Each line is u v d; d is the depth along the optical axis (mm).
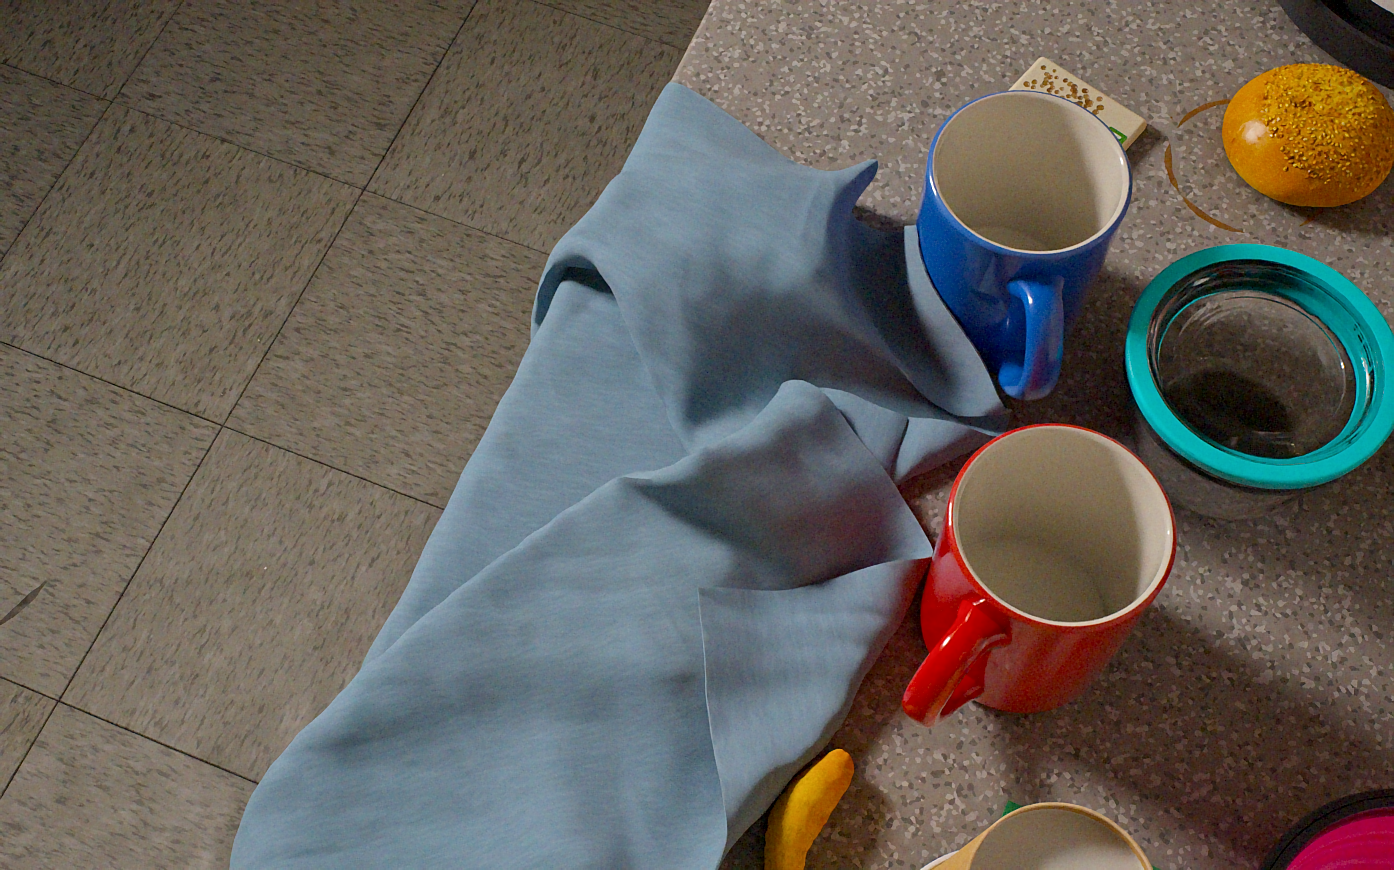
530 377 747
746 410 735
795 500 694
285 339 1794
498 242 1853
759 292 723
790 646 687
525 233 1859
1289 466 657
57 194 1872
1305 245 787
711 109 811
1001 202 765
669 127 798
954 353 736
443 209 1871
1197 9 850
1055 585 701
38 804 1567
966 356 731
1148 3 851
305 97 1938
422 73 1956
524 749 671
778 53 833
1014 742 678
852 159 805
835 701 671
